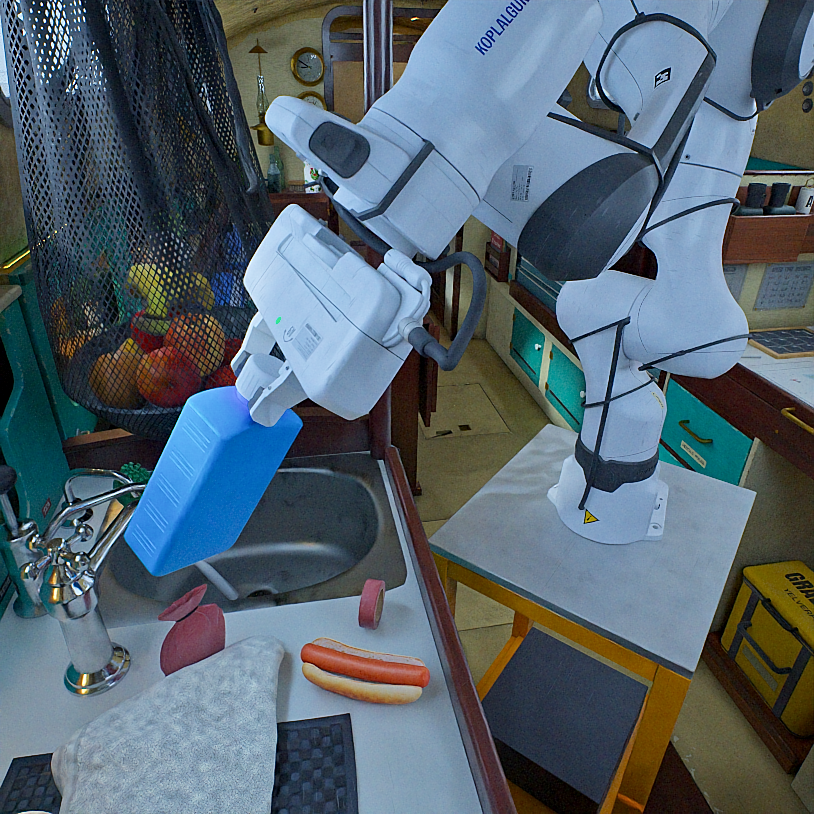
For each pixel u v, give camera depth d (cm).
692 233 72.7
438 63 33.4
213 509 42.2
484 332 370.6
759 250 149.0
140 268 78.2
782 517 154.2
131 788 47.5
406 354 32.9
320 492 94.7
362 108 382.9
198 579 92.2
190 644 57.2
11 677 60.3
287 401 37.7
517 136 35.6
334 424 94.4
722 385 150.3
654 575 86.0
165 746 49.8
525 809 112.4
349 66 370.5
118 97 52.0
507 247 319.0
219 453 38.1
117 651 61.4
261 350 43.5
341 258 36.0
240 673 57.2
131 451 89.9
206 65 78.6
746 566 160.9
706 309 72.3
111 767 48.7
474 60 32.7
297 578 92.9
